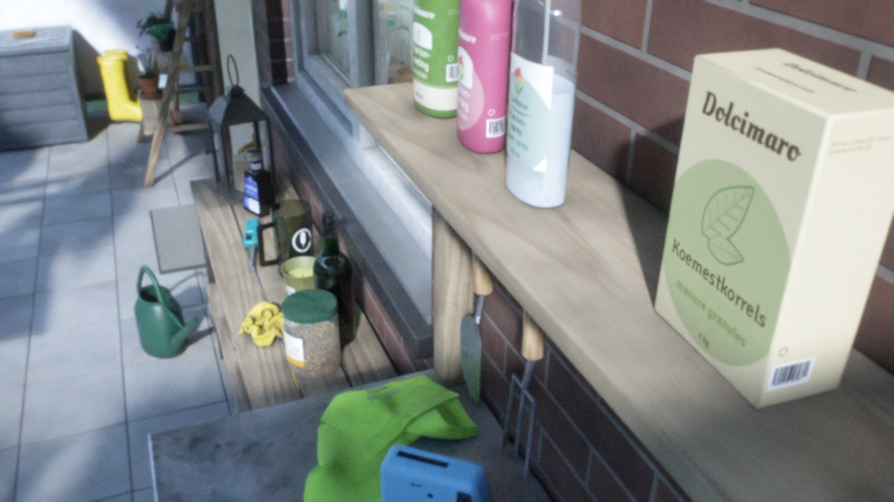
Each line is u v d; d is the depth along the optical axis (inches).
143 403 96.80
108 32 182.45
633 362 19.21
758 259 16.86
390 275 59.09
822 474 15.95
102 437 91.38
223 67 144.08
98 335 109.20
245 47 143.92
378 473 40.29
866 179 15.41
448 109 34.04
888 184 15.68
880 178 15.53
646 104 26.70
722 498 15.40
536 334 33.01
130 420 94.04
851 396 18.14
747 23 21.68
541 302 21.56
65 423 93.34
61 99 165.87
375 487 39.58
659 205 27.00
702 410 17.68
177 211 142.30
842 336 17.47
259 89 98.36
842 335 17.45
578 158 30.57
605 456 33.65
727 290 18.04
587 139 30.66
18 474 85.95
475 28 28.64
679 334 20.27
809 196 15.17
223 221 84.54
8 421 93.42
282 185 92.84
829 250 16.01
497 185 28.25
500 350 42.73
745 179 16.88
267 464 41.15
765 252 16.61
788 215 15.79
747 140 16.63
